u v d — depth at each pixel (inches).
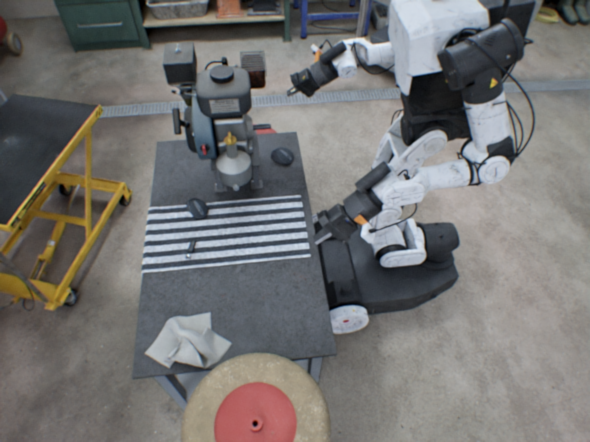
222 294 53.26
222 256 56.48
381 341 75.41
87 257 84.37
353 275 74.78
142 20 123.45
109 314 77.14
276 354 48.81
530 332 77.00
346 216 43.90
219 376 43.68
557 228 91.77
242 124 55.30
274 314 51.81
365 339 75.57
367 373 71.91
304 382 43.57
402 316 78.42
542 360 73.83
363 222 41.88
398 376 71.71
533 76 126.90
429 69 40.05
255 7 127.10
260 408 43.30
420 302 76.75
